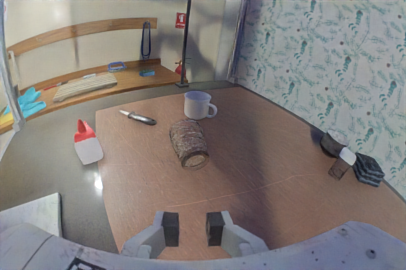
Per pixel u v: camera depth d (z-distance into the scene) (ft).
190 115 1.670
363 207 0.924
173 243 0.256
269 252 0.165
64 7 1.674
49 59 2.141
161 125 1.554
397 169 1.080
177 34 4.026
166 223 0.255
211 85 2.849
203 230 0.780
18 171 0.662
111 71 3.241
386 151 1.221
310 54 1.826
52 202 0.607
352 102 1.537
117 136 1.312
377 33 0.901
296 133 1.822
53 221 0.521
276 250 0.167
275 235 0.780
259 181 1.128
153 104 1.919
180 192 0.967
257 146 1.485
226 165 1.226
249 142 1.520
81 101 1.997
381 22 0.780
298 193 1.058
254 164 1.274
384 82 1.068
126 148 1.208
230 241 0.248
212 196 0.977
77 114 1.521
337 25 1.311
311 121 2.162
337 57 1.512
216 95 2.436
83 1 1.911
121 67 3.311
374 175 1.098
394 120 1.062
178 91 2.390
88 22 2.315
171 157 1.212
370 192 1.073
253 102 2.430
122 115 1.618
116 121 1.506
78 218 0.642
